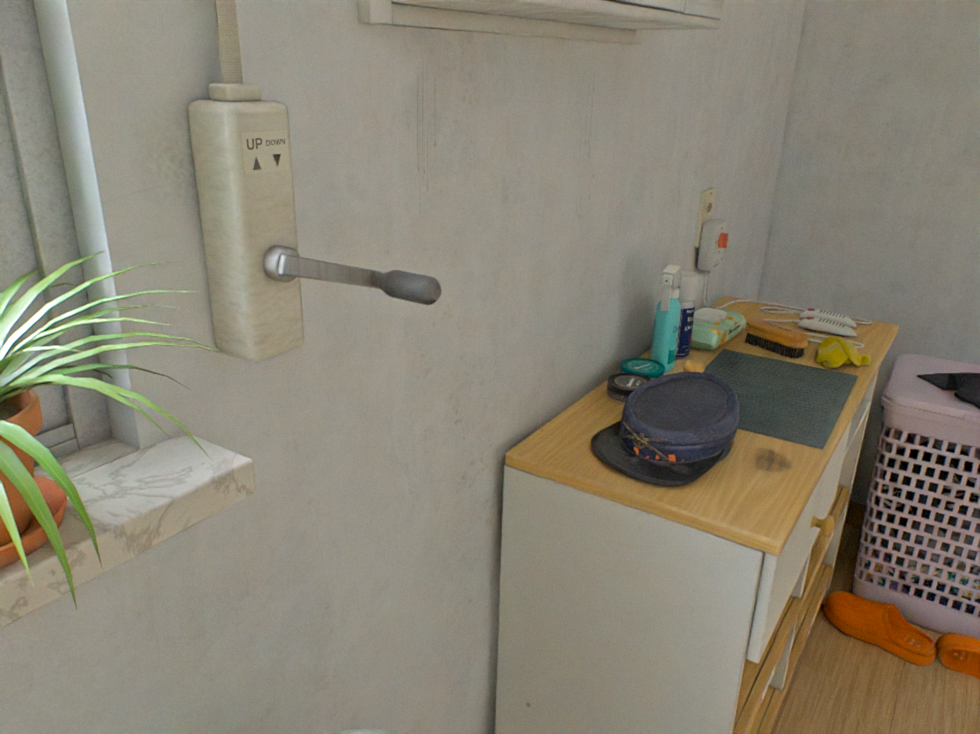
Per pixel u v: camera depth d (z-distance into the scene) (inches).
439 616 42.30
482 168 36.22
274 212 23.70
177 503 21.45
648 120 51.26
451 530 41.32
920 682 67.26
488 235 37.94
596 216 47.83
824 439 44.93
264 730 31.99
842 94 78.05
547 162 41.23
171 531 21.49
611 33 42.74
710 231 64.13
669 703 41.52
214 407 26.02
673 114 54.71
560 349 47.72
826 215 82.12
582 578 42.30
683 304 55.49
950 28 71.80
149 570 25.30
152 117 21.92
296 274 23.85
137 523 20.50
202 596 27.47
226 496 22.89
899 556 73.85
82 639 23.80
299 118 26.35
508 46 35.81
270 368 27.75
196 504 22.02
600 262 49.87
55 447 23.18
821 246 83.30
